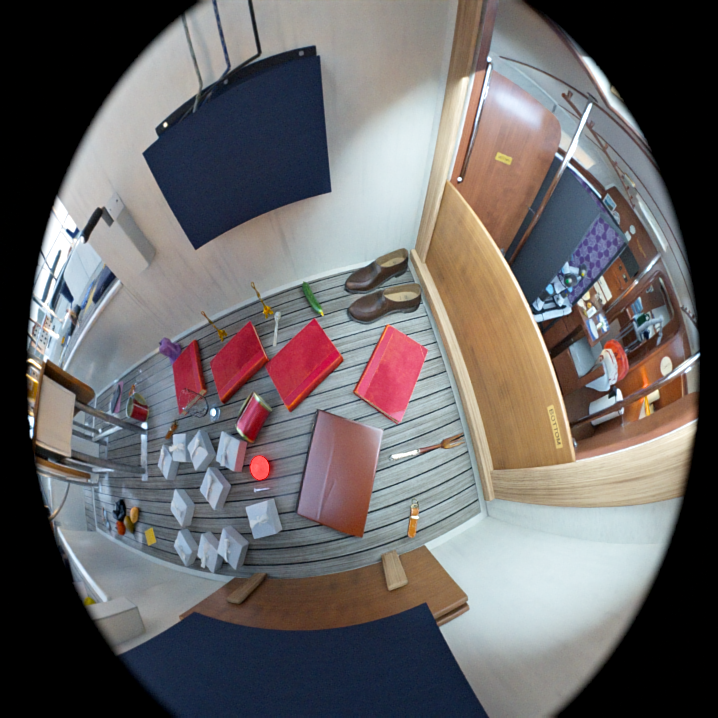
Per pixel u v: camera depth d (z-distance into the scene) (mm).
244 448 605
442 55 211
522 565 250
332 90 294
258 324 760
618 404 392
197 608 234
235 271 668
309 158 371
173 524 491
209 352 725
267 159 329
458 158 385
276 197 426
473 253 440
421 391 681
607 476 130
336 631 186
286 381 652
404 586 347
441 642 126
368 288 784
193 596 312
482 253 407
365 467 581
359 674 104
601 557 98
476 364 537
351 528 525
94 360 460
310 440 606
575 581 114
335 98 314
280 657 122
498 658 103
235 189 351
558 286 1064
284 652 132
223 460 529
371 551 527
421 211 660
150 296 516
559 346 2021
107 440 539
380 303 716
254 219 537
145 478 526
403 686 82
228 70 141
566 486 221
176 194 273
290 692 73
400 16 127
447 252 557
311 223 634
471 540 469
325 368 666
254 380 689
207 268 592
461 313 565
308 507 541
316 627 258
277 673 95
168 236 404
